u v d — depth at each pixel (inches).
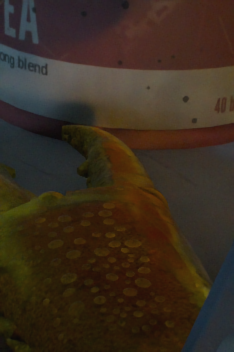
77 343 4.86
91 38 9.08
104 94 9.29
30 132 9.84
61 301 5.18
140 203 6.28
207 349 2.42
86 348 4.80
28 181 8.63
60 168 8.95
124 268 5.38
